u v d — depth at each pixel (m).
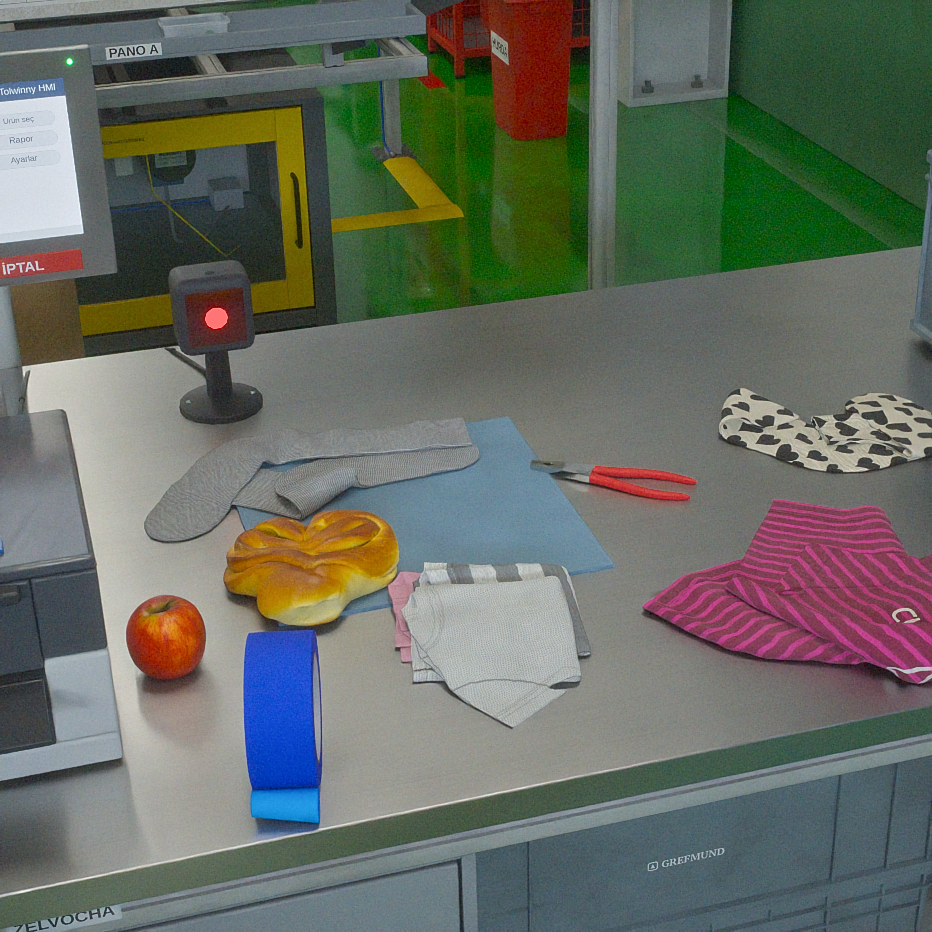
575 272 4.484
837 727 1.338
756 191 5.015
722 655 1.422
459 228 4.796
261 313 4.029
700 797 1.357
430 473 1.699
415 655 1.417
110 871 1.204
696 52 5.930
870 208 4.865
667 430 1.787
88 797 1.277
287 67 3.612
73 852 1.223
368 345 1.997
